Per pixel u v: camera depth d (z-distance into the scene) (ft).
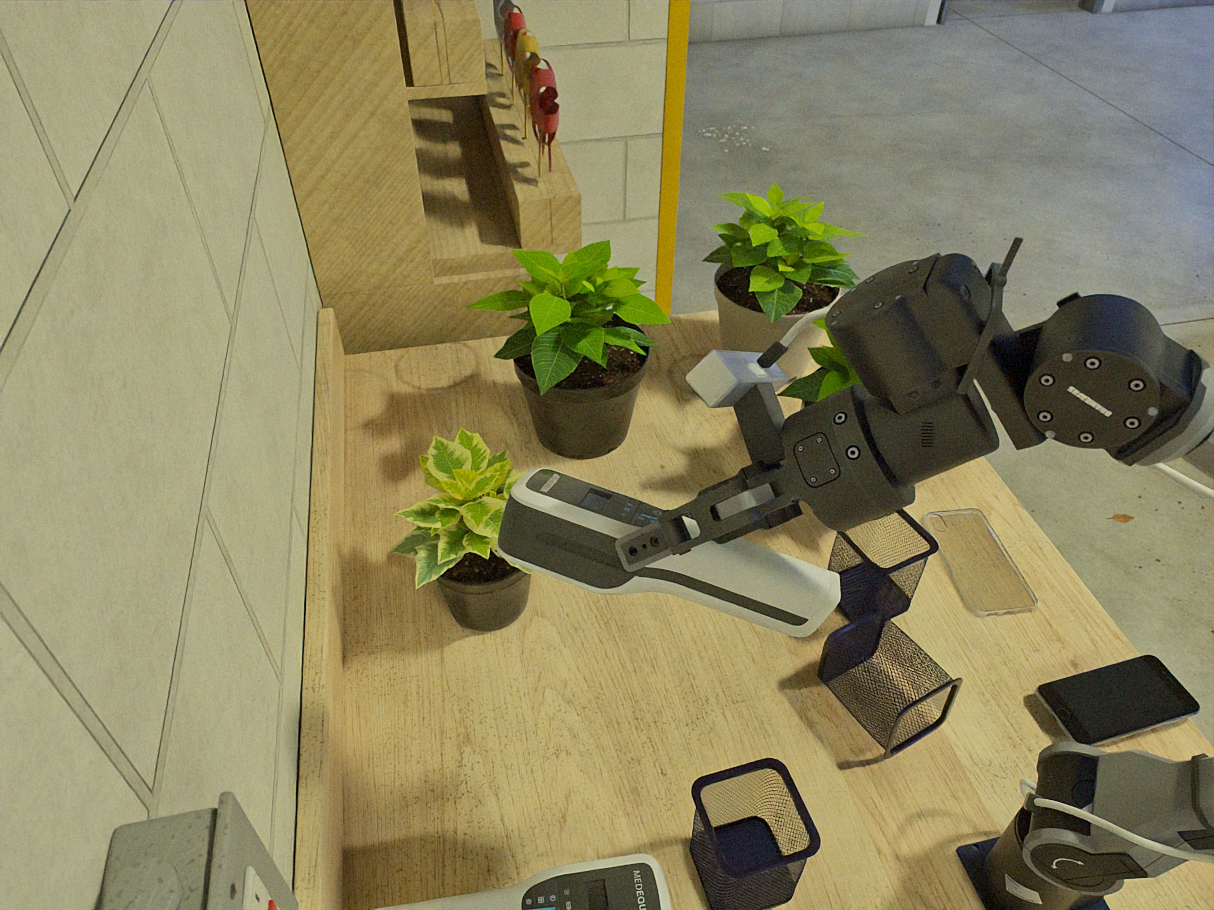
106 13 1.680
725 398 1.645
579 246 4.231
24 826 0.999
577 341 3.162
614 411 3.389
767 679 2.811
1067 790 2.031
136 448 1.510
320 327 3.812
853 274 3.650
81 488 1.272
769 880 2.333
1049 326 1.417
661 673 2.828
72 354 1.307
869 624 2.744
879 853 2.405
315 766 2.315
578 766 2.593
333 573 2.910
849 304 1.526
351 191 3.757
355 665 2.852
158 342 1.705
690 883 2.347
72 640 1.178
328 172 3.683
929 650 2.891
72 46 1.483
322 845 2.170
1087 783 2.030
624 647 2.902
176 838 1.198
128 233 1.625
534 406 3.435
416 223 3.915
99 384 1.391
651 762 2.602
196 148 2.213
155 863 1.147
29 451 1.135
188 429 1.815
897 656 2.593
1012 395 1.427
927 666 2.651
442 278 4.169
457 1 3.626
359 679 2.813
